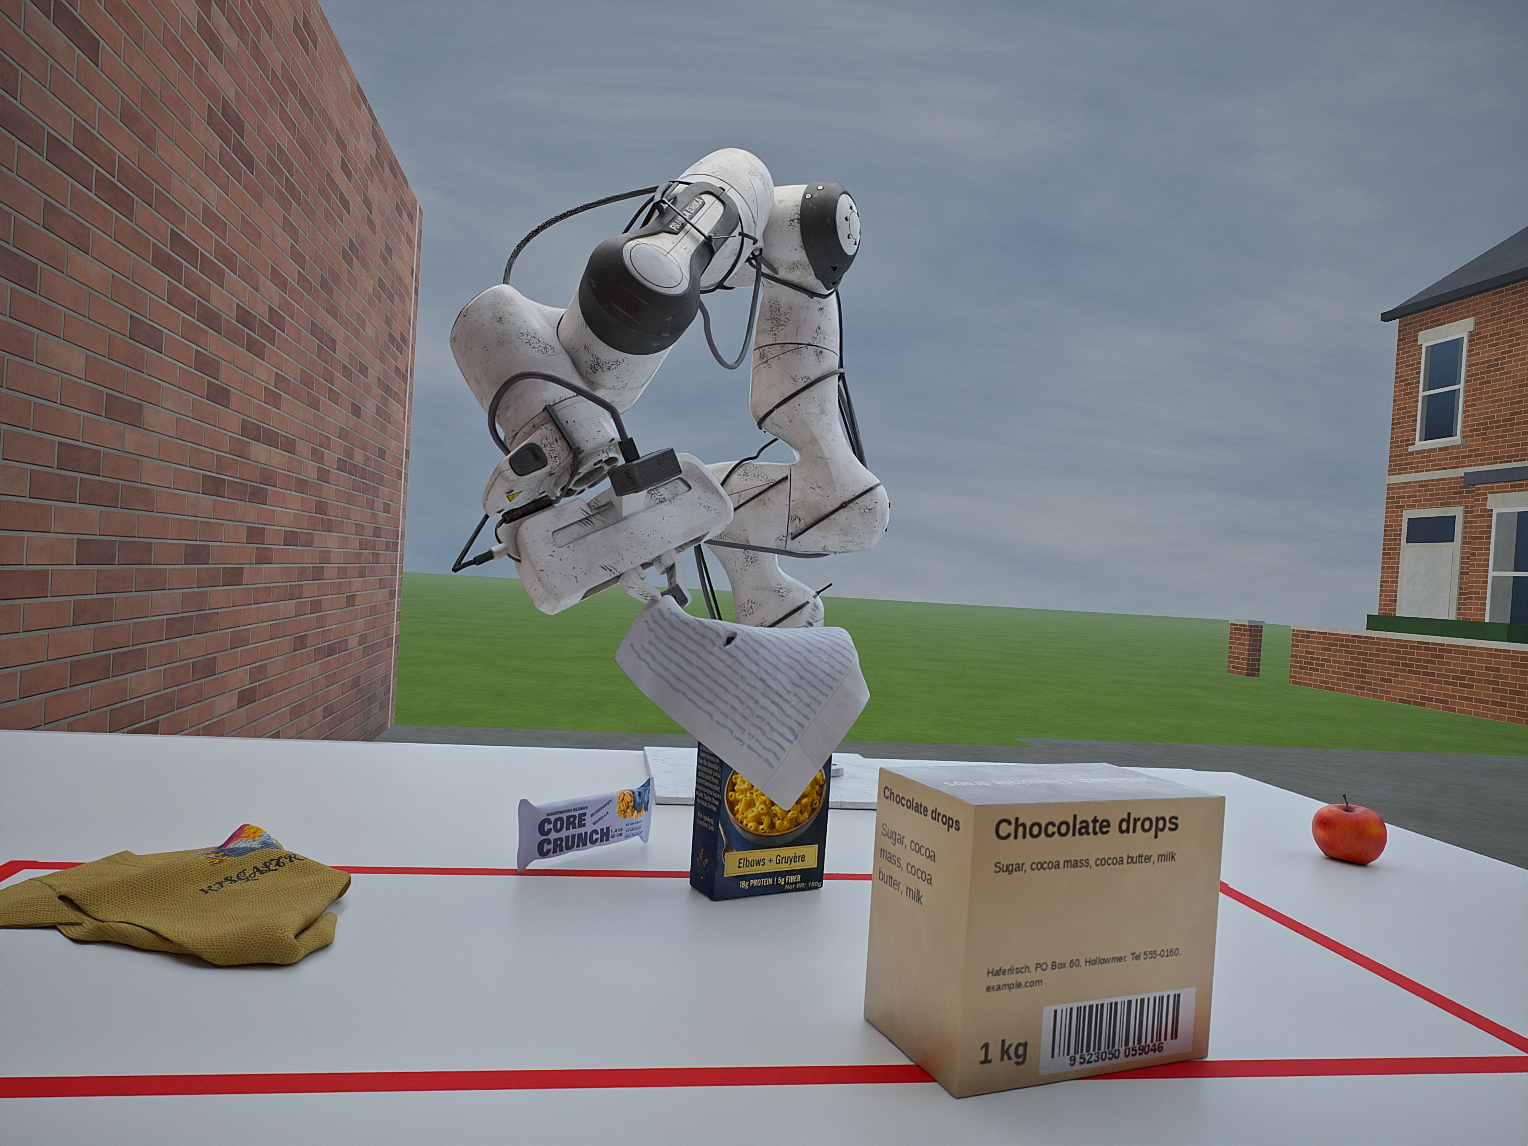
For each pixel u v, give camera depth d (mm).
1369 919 882
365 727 5975
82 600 2594
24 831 897
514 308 891
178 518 3155
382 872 844
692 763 1342
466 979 642
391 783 1169
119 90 2630
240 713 3819
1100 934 562
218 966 639
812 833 864
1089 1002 560
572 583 829
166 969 630
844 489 1264
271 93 3761
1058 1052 554
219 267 3364
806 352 1273
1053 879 548
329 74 4480
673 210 950
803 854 860
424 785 1169
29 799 1004
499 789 1172
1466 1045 635
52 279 2369
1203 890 589
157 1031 550
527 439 850
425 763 1291
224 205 3375
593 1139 473
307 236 4300
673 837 1010
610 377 922
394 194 5913
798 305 1273
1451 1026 663
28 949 647
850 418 1354
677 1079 532
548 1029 581
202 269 3226
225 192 3377
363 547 5656
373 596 5983
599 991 636
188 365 3162
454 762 1308
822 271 1223
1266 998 691
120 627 2811
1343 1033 642
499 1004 609
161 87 2867
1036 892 544
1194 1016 590
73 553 2536
